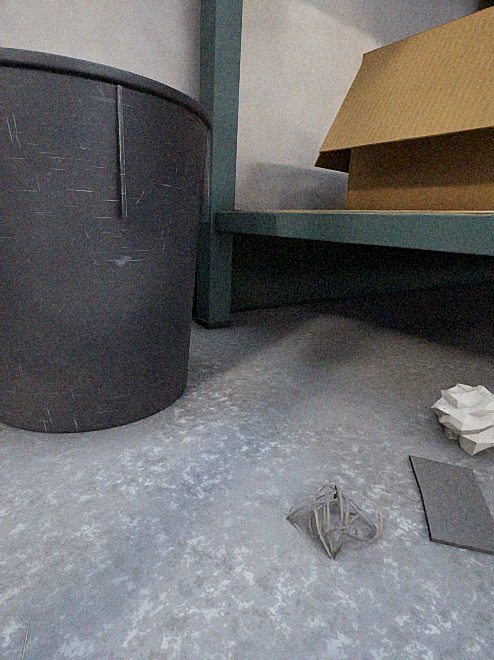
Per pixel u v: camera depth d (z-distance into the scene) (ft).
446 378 1.557
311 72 2.364
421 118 1.228
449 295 3.672
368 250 3.180
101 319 0.937
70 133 0.778
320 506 0.806
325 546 0.690
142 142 0.856
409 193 1.496
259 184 2.355
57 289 0.879
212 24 1.679
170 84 1.884
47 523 0.724
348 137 1.440
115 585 0.609
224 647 0.529
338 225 1.279
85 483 0.837
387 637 0.553
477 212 1.034
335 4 2.336
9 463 0.890
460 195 1.349
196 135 1.005
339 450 1.013
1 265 0.857
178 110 0.909
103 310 0.932
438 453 1.023
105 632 0.540
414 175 1.471
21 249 0.840
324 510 0.741
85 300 0.906
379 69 1.465
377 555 0.692
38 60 0.712
